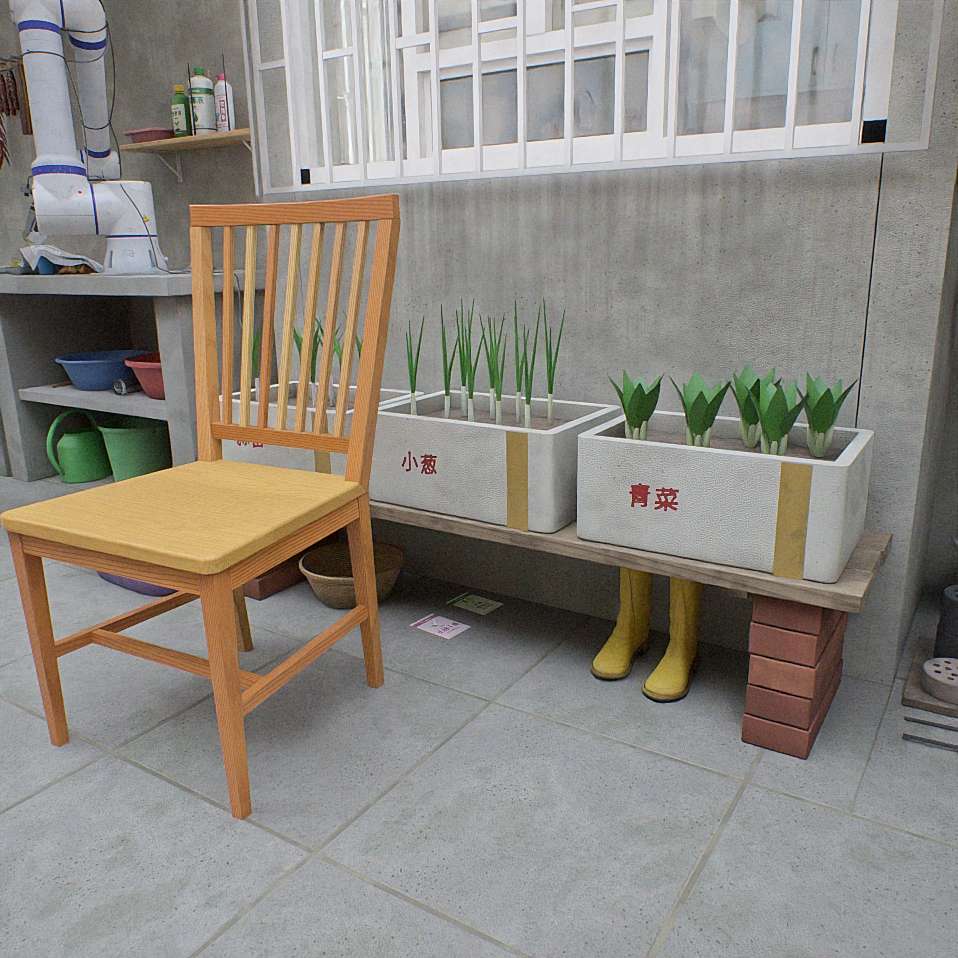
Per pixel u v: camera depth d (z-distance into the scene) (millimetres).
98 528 1319
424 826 1299
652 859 1220
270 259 1645
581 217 1798
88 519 1365
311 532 1424
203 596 1220
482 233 1938
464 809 1337
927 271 1473
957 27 1365
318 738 1539
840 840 1249
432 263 2032
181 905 1148
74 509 1420
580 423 1646
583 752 1481
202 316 1703
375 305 1505
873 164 1478
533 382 1959
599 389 1872
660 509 1478
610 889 1164
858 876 1177
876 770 1413
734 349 1689
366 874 1202
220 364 2738
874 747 1477
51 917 1130
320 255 1599
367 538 1601
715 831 1277
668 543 1485
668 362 1770
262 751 1501
